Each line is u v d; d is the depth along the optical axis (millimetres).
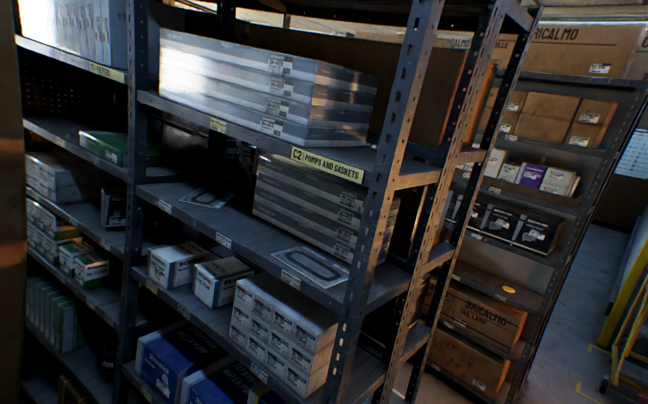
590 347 3869
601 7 3063
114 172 1416
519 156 2550
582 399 3133
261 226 1213
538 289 2734
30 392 2171
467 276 2759
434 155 1026
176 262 1334
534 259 2440
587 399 3148
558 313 4392
